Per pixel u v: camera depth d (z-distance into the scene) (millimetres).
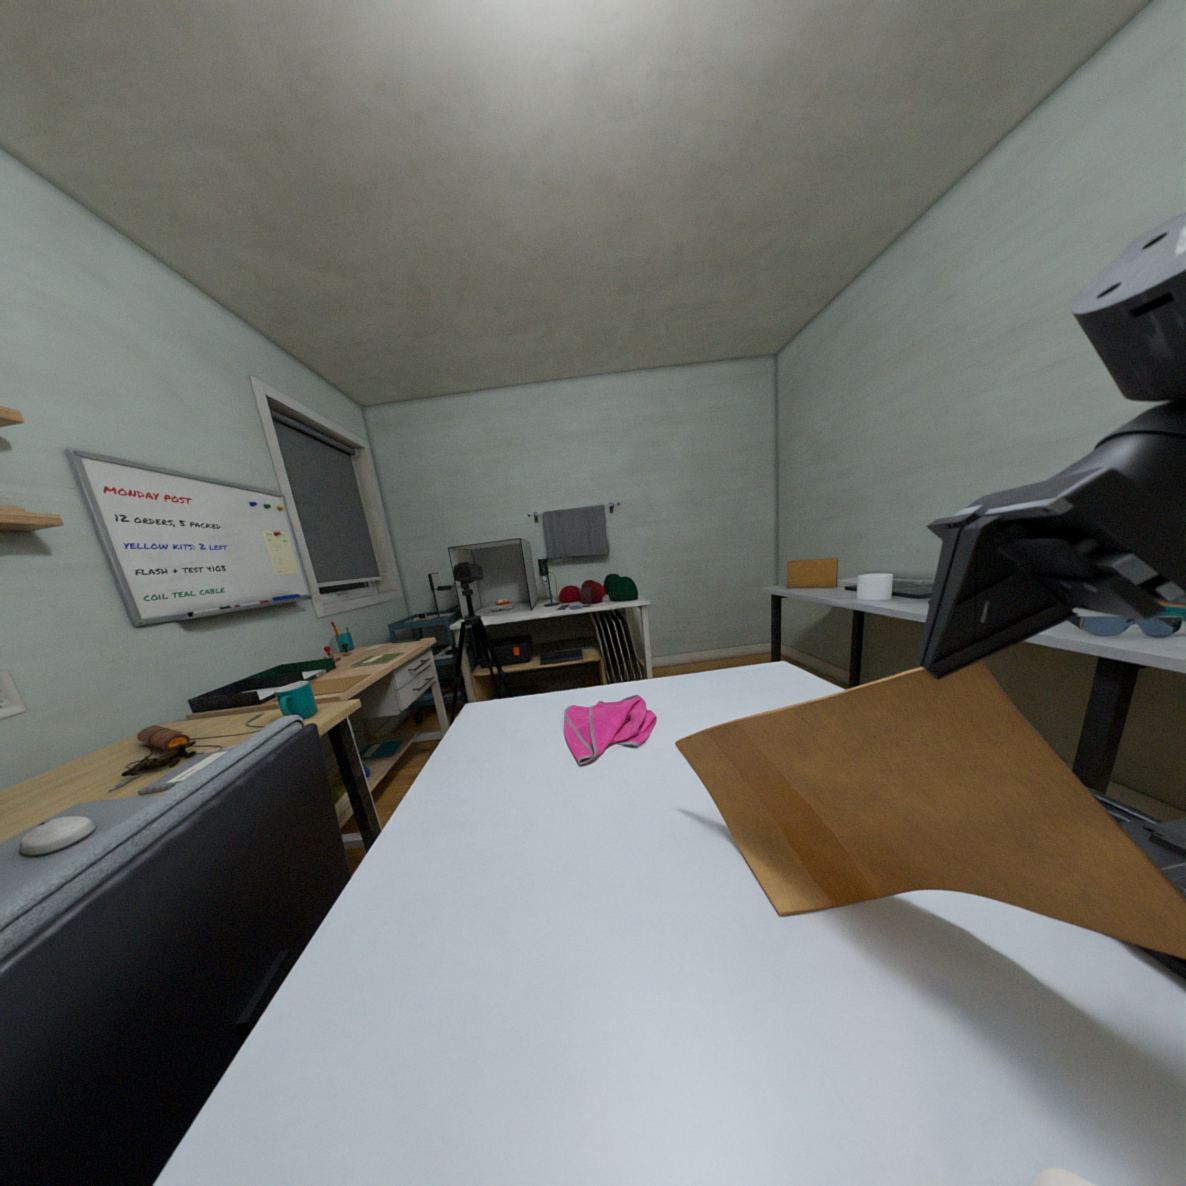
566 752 589
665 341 2030
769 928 286
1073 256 952
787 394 2275
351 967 295
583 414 2386
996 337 1164
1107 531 136
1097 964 230
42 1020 203
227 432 1325
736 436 2442
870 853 302
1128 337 131
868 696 238
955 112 967
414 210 1099
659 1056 220
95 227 951
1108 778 704
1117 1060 187
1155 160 780
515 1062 226
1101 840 175
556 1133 194
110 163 841
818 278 1636
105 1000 236
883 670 1821
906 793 250
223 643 1220
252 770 391
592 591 2057
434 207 1098
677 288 1607
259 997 358
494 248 1280
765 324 1970
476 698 2099
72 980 219
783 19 750
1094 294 138
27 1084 192
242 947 353
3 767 703
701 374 2348
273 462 1530
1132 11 746
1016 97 933
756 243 1395
